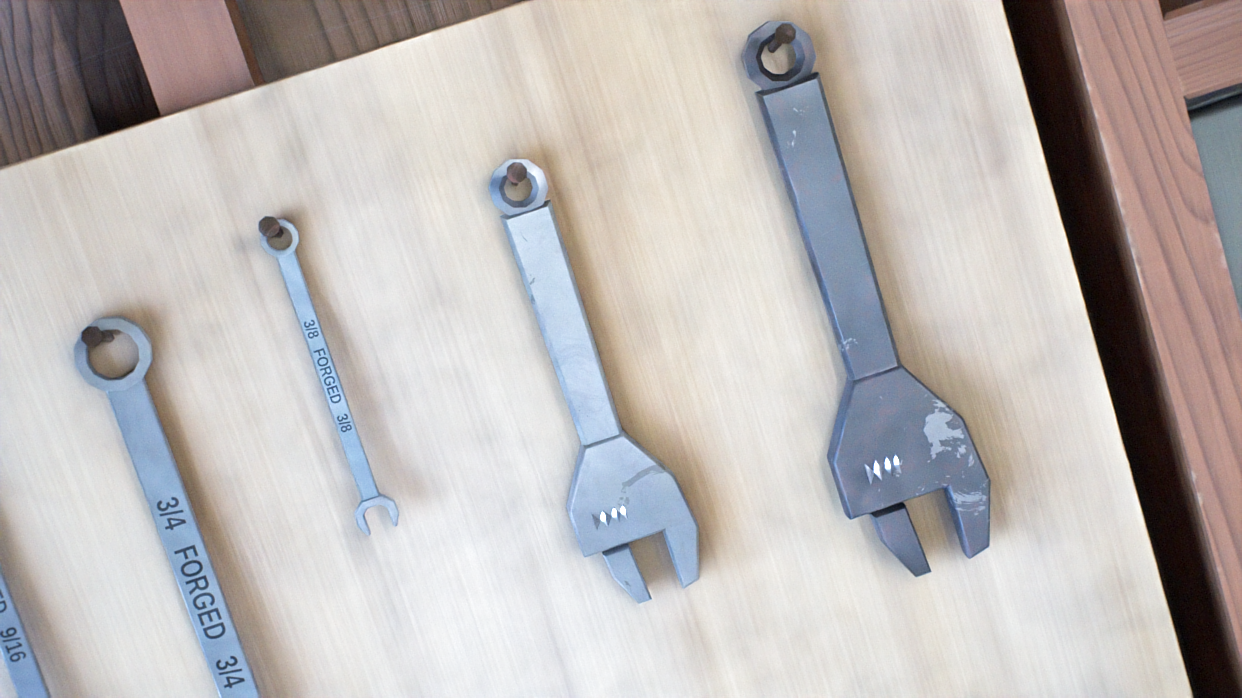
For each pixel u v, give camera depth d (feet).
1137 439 3.558
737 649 3.246
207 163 3.019
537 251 3.062
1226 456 3.334
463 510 3.154
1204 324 3.291
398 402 3.113
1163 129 3.227
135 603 3.118
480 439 3.138
